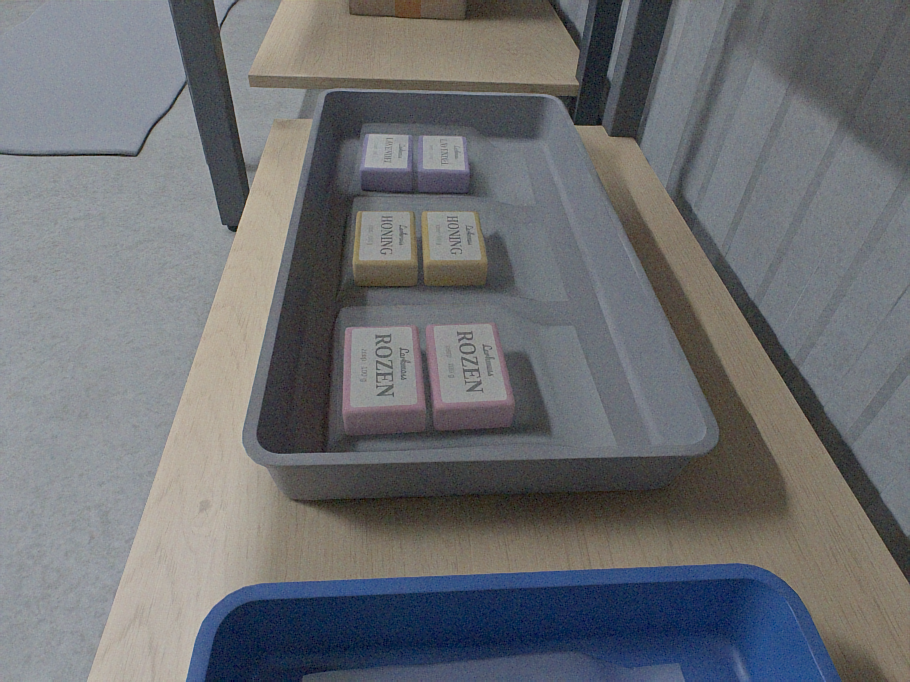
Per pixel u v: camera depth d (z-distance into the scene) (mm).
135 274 827
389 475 389
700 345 547
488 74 991
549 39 1135
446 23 1169
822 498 436
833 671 294
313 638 330
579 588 320
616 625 346
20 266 826
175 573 371
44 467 604
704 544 405
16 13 1549
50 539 551
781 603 321
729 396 504
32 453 615
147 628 348
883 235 534
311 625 322
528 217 680
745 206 745
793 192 646
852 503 435
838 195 589
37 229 889
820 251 614
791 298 660
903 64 512
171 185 996
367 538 395
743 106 749
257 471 427
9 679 468
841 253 577
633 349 514
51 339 731
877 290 541
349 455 368
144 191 979
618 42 1172
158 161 1050
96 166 1027
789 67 651
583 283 598
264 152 760
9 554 539
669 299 592
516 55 1063
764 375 524
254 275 584
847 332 578
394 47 1058
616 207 711
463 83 968
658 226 687
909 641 366
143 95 1224
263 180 711
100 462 612
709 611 344
